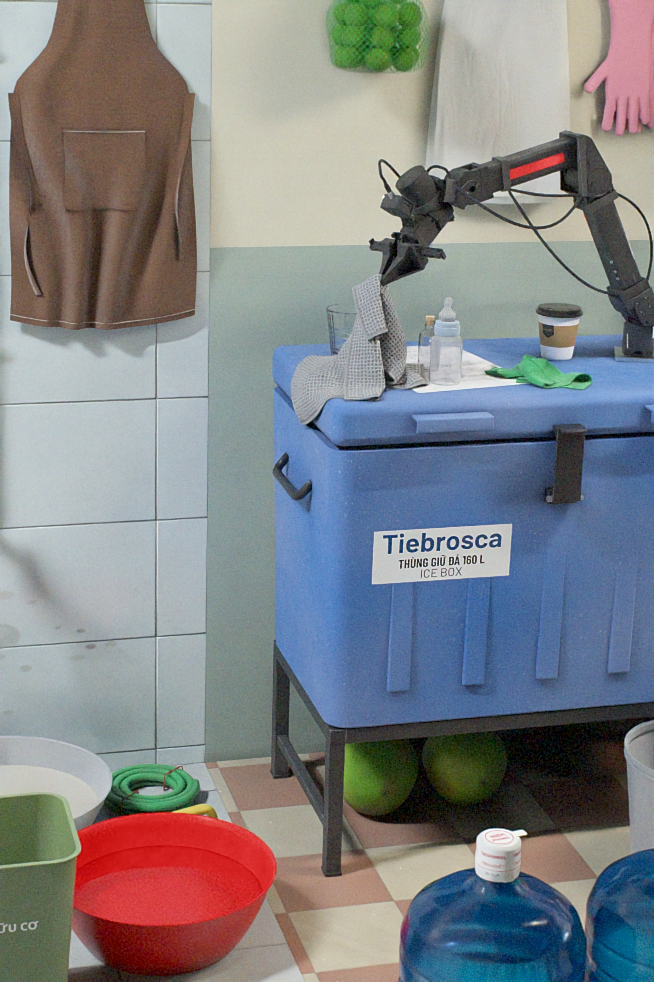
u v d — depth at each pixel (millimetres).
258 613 3857
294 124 3575
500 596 3386
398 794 3648
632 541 3421
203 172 3557
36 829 2996
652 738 3546
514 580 3383
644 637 3494
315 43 3539
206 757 3924
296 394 3361
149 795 3700
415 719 3422
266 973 3155
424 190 3306
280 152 3584
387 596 3327
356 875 3484
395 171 3353
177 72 3476
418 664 3387
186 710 3880
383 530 3283
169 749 3896
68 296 3532
